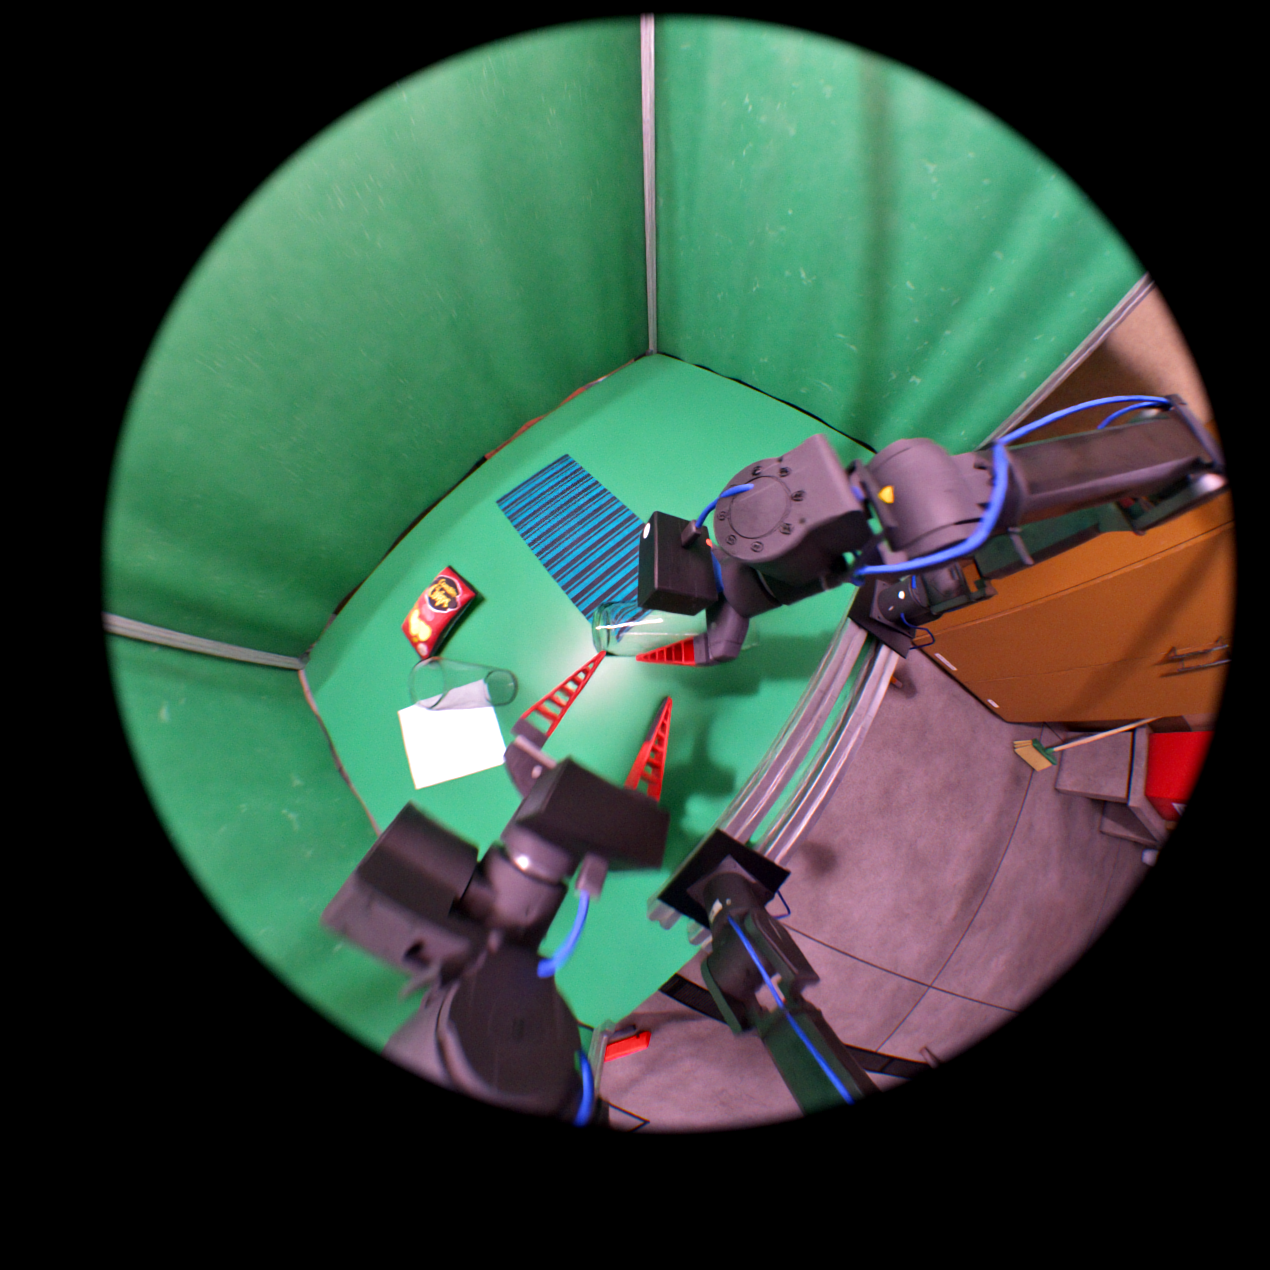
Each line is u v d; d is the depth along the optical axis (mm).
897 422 554
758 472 138
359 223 150
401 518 522
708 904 231
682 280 580
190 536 158
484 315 405
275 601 323
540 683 424
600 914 277
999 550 226
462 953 51
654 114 230
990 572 238
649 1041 456
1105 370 262
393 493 477
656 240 508
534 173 250
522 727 172
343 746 348
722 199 363
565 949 62
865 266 343
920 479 120
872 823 891
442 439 503
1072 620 483
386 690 402
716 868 277
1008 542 216
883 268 327
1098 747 666
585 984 217
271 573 306
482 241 292
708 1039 459
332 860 193
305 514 323
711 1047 434
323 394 264
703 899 258
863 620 418
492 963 54
